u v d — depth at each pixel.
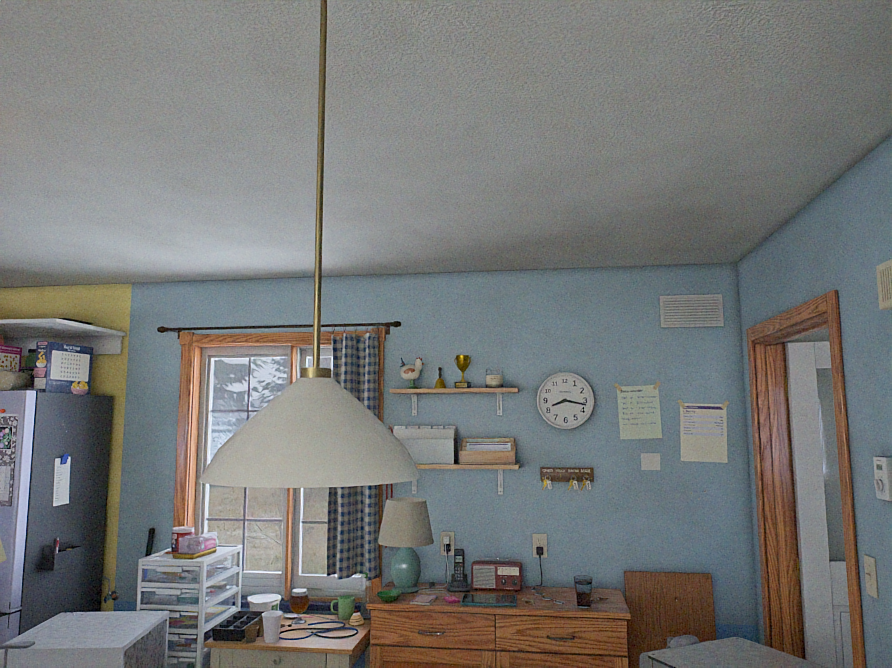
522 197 2.403
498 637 2.962
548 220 2.682
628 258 3.320
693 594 3.229
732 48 1.440
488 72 1.537
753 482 3.226
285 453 0.916
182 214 2.590
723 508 3.293
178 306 3.833
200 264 3.422
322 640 3.042
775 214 2.611
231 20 1.334
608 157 2.038
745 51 1.452
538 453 3.450
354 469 0.923
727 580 3.250
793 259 2.645
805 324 2.537
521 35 1.389
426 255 3.248
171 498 3.699
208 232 2.839
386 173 2.165
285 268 3.518
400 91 1.625
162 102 1.677
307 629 3.202
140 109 1.715
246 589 3.654
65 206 2.490
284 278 3.763
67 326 3.465
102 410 3.691
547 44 1.423
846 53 1.461
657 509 3.335
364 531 3.521
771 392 3.108
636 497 3.356
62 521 3.371
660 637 3.201
